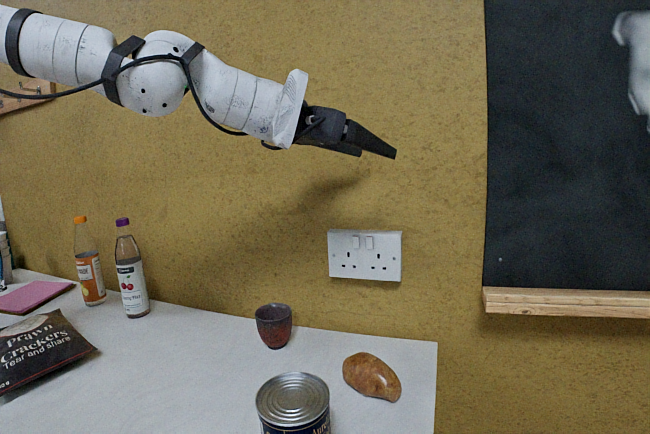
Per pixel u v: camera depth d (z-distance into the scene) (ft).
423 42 1.884
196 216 2.637
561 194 1.759
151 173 2.717
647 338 1.747
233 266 2.608
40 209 3.440
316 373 1.913
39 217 3.477
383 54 1.970
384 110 2.034
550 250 1.832
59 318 2.218
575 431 1.991
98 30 1.091
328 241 2.215
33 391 1.666
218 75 1.292
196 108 2.454
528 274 1.899
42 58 1.008
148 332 2.363
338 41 2.038
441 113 1.932
